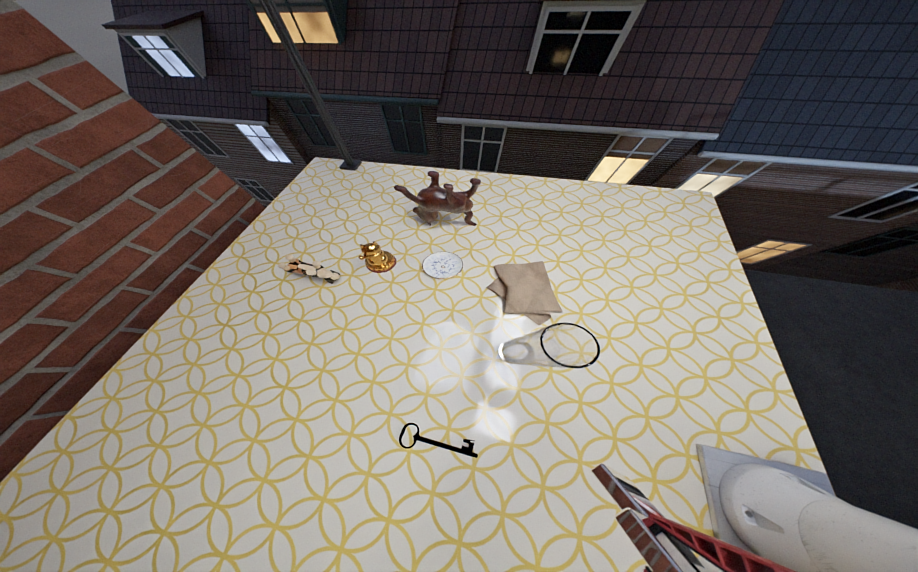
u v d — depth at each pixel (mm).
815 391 1052
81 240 438
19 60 342
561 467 373
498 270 548
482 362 461
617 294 523
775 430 385
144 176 492
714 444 379
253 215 739
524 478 368
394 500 362
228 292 573
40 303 415
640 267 556
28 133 363
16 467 406
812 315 1228
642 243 592
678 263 557
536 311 488
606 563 319
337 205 718
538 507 350
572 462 376
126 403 452
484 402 425
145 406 448
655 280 537
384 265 565
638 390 424
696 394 416
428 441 392
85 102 402
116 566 338
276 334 511
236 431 419
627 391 424
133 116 456
